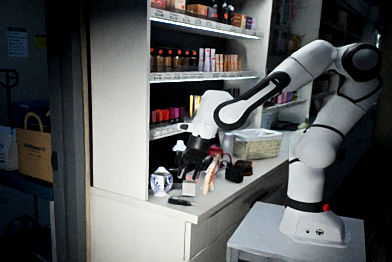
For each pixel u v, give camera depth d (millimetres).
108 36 1195
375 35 4553
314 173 1170
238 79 2060
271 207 1430
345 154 3562
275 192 1853
